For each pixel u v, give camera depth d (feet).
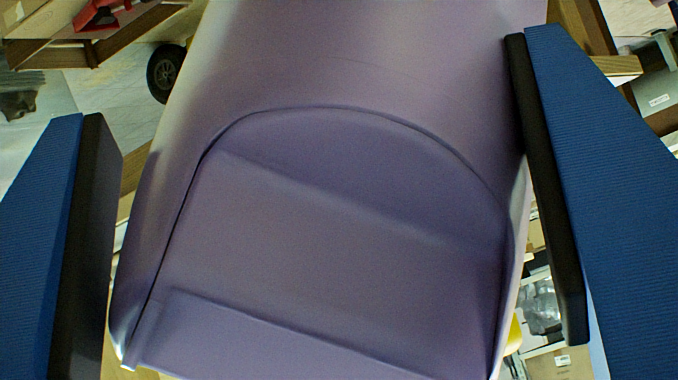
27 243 0.342
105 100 14.011
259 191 0.334
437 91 0.337
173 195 0.325
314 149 0.333
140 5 8.407
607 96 0.336
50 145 0.375
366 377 0.334
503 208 0.340
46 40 9.977
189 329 0.331
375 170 0.335
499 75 0.360
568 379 21.735
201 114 0.339
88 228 0.352
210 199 0.328
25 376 0.303
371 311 0.327
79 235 0.348
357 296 0.328
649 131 0.321
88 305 0.340
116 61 12.702
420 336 0.328
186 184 0.324
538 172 0.327
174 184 0.328
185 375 0.354
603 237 0.296
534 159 0.331
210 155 0.334
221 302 0.317
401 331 0.327
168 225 0.319
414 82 0.335
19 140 14.428
